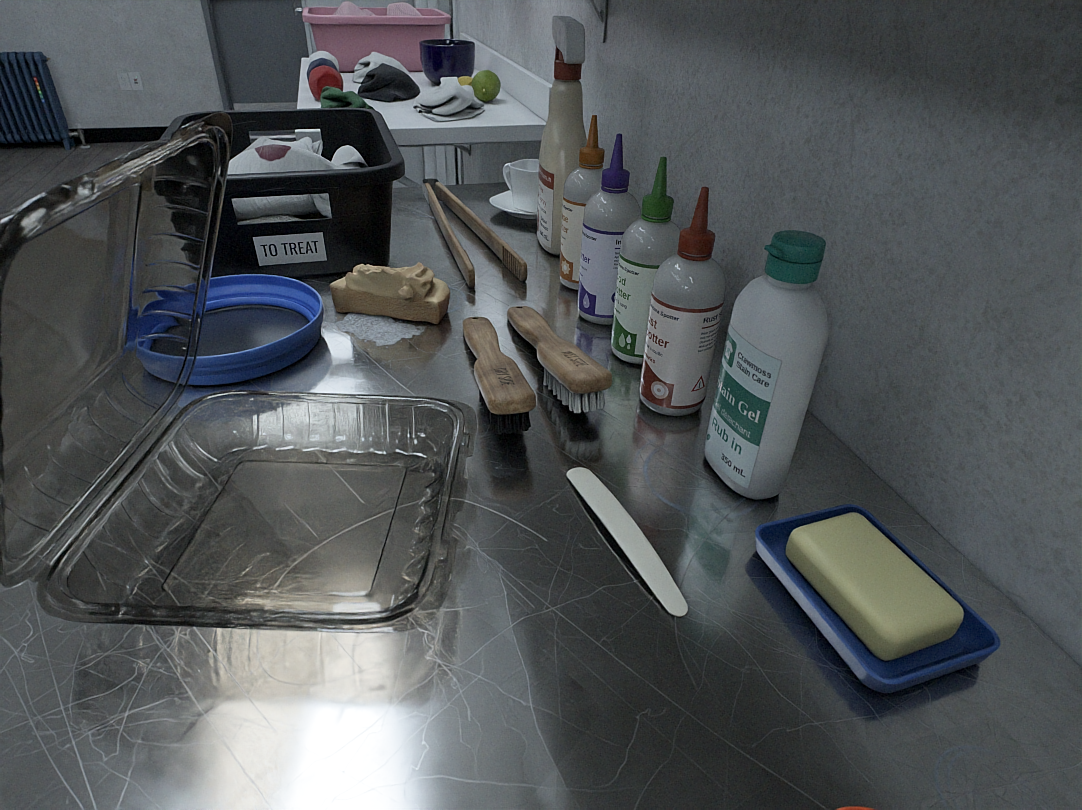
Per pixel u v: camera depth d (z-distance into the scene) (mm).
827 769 335
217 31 4737
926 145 450
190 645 384
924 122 449
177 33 4616
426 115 1203
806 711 361
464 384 622
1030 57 376
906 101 461
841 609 399
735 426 482
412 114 1227
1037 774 336
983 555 447
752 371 452
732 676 377
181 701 355
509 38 1430
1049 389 389
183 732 342
